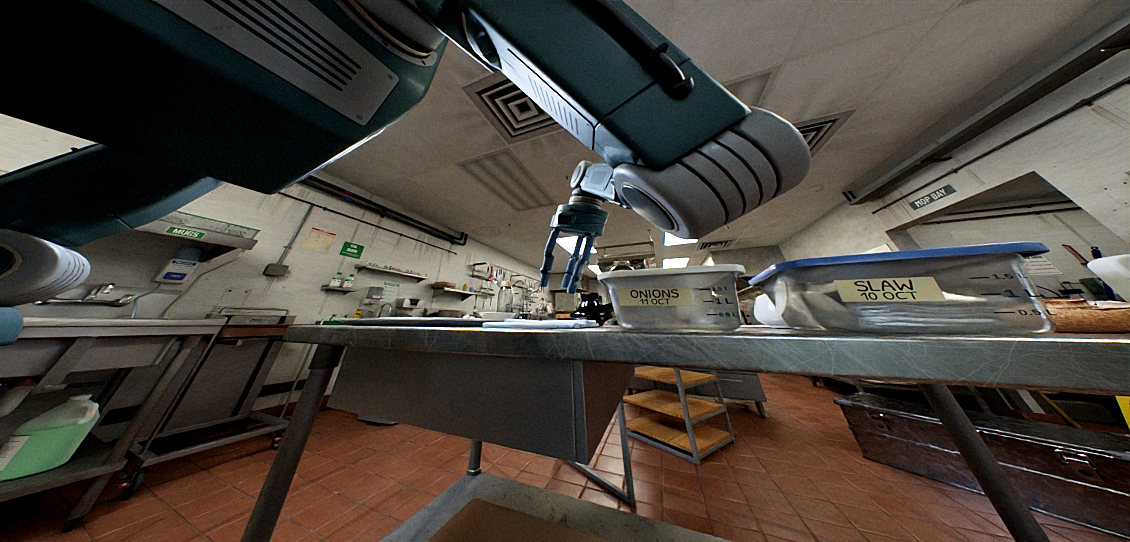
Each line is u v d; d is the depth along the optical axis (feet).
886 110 5.610
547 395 1.112
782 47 4.344
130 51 0.485
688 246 15.570
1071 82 4.426
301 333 1.728
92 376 4.214
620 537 2.010
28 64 0.511
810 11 3.838
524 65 0.560
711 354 0.803
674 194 0.486
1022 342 0.589
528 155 7.181
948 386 7.059
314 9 0.617
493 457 4.440
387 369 1.531
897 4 3.753
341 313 7.709
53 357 3.024
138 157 0.981
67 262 0.834
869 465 4.250
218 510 3.161
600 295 28.659
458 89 5.158
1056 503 3.129
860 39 4.212
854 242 9.661
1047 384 0.551
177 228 4.231
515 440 1.081
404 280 9.897
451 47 4.376
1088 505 2.985
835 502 3.366
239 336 4.649
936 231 10.077
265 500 1.424
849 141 6.566
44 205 0.817
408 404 1.365
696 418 4.688
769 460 4.391
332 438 5.130
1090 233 8.578
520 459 4.379
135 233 4.822
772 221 11.713
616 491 3.479
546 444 1.030
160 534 2.802
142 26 0.454
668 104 0.472
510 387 1.191
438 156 7.244
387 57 0.766
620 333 0.938
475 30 0.586
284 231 6.846
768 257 15.085
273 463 1.506
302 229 7.219
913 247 7.932
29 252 0.767
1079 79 4.344
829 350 0.705
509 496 2.478
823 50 4.384
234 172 0.878
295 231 7.064
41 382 2.811
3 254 0.736
